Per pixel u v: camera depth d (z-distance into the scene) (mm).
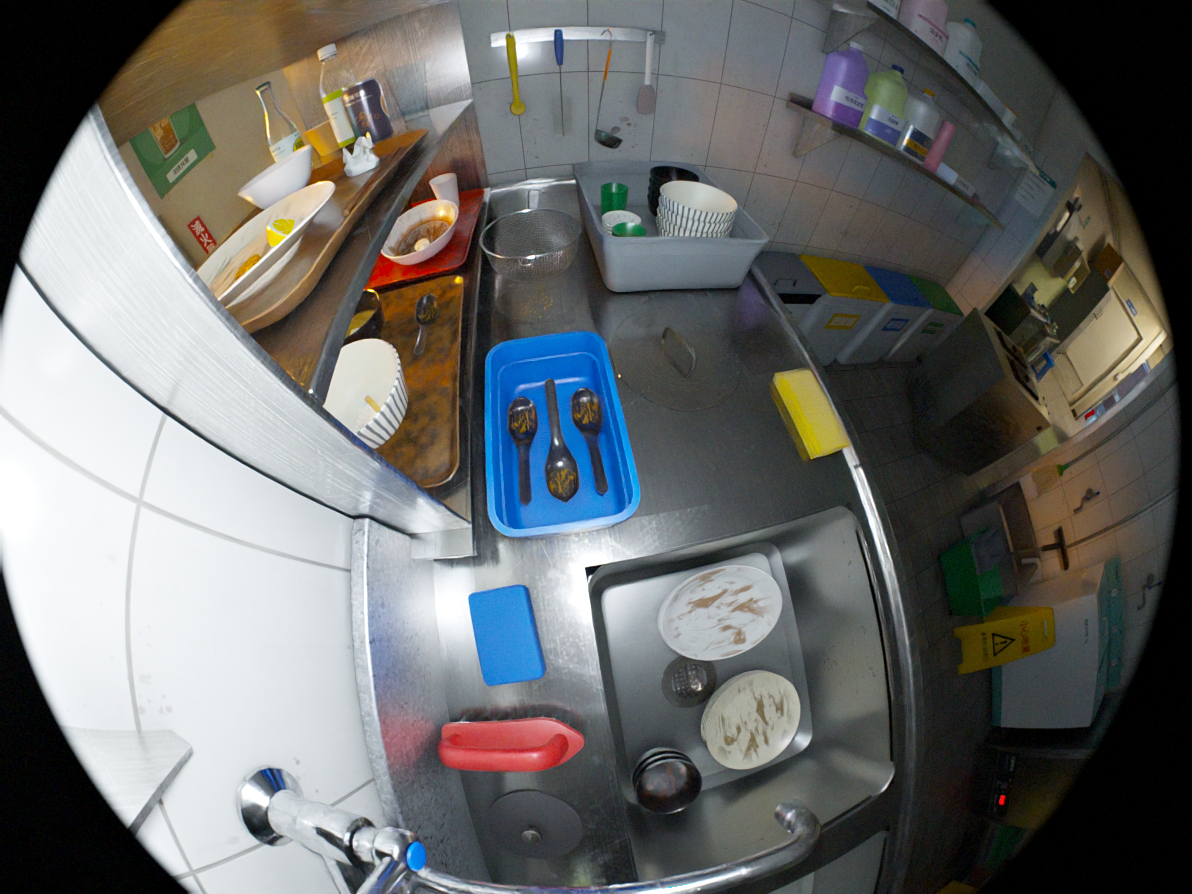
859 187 851
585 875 200
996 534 825
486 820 242
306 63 263
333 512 245
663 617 549
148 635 51
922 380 1508
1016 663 550
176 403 89
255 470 164
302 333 144
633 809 391
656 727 508
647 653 578
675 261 539
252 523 151
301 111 367
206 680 76
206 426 112
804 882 234
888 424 1441
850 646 396
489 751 234
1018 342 1189
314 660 171
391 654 248
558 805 255
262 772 74
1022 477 906
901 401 1511
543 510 424
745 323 573
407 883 74
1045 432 1403
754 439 467
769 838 225
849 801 223
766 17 353
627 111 685
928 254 1099
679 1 357
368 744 178
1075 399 1454
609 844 227
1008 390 755
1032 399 682
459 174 683
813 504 420
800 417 460
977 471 1182
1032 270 914
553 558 399
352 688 199
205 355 78
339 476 193
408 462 386
